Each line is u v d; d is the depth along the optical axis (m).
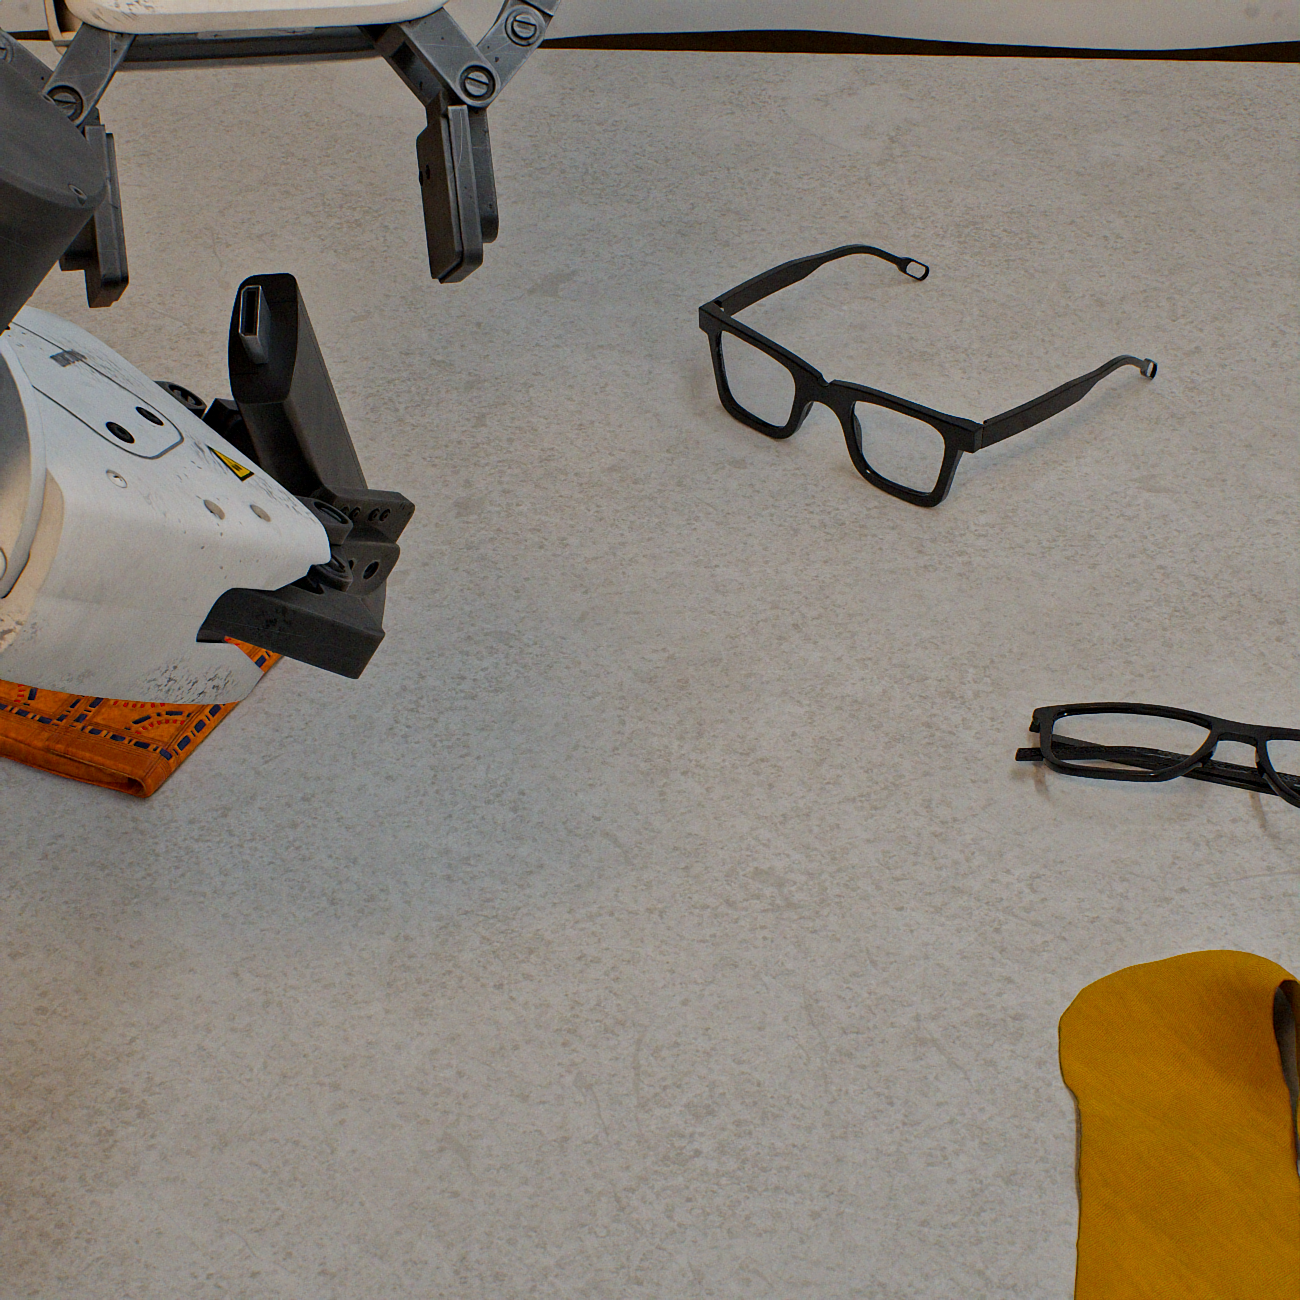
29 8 1.487
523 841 0.996
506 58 0.757
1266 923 0.967
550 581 1.116
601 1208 0.864
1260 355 1.255
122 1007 0.929
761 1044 0.920
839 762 1.032
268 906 0.968
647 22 1.497
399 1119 0.892
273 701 1.055
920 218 1.348
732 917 0.967
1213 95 1.453
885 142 1.408
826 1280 0.843
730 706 1.056
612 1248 0.852
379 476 1.172
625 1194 0.869
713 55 1.481
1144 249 1.328
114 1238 0.852
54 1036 0.918
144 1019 0.925
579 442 1.194
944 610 1.105
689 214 1.348
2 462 0.583
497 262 1.310
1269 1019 0.883
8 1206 0.861
